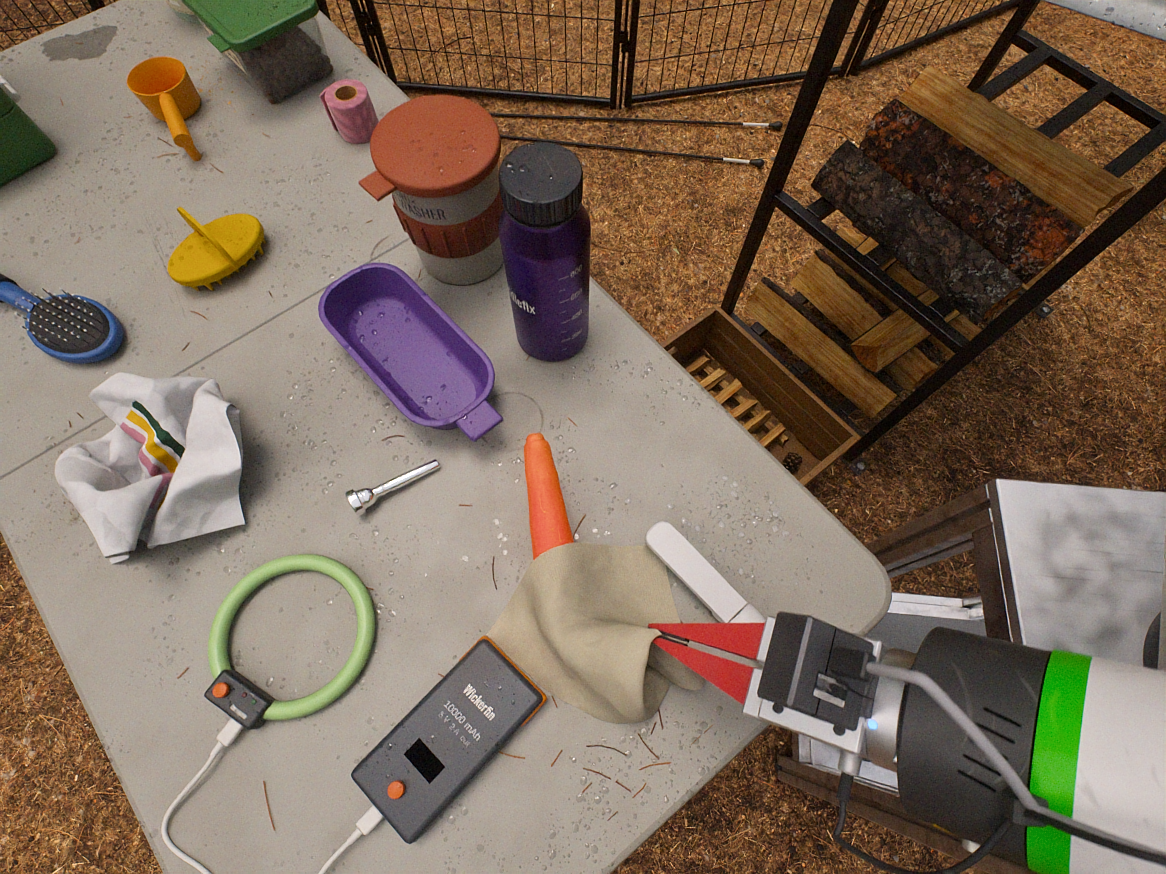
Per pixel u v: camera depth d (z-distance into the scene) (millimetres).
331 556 559
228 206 713
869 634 993
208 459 541
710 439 597
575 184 438
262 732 505
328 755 498
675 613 535
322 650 528
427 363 628
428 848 473
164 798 488
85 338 621
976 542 604
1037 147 1005
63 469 519
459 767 472
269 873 468
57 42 823
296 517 573
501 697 491
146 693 517
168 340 647
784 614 295
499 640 529
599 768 492
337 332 595
